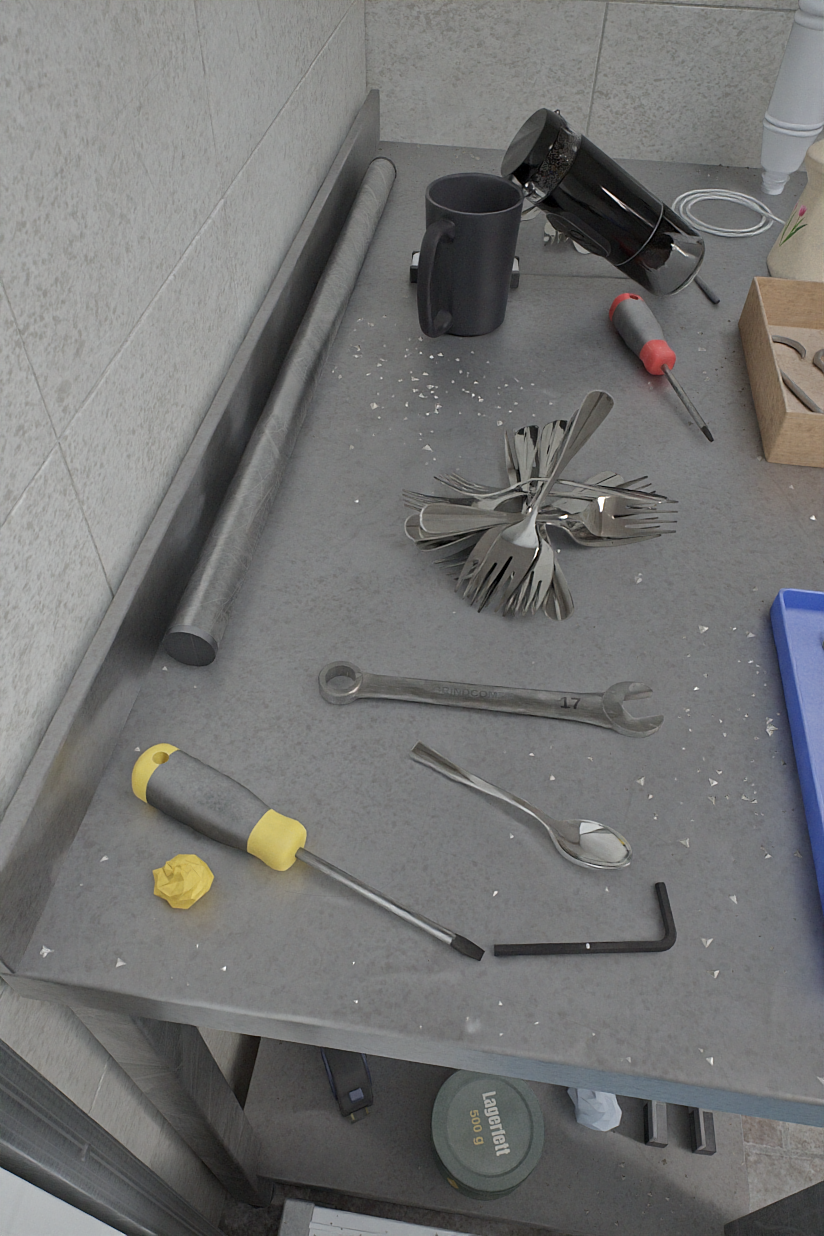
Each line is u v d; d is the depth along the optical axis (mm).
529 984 429
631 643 577
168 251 562
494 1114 911
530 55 1075
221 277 666
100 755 496
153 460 578
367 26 1077
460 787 502
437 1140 893
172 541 569
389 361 796
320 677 539
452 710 538
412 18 1064
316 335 764
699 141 1120
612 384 777
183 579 598
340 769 509
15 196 388
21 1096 349
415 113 1143
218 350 679
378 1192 925
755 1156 1119
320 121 912
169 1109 678
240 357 688
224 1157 814
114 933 443
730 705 544
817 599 584
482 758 516
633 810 494
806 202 848
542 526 628
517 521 609
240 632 578
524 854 475
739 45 1037
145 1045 536
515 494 631
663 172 1089
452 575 616
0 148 373
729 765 515
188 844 476
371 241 953
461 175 784
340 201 950
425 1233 650
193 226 599
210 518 640
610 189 783
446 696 536
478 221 734
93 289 469
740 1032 416
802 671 559
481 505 637
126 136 486
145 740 520
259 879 463
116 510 530
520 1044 411
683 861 474
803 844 482
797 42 929
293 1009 420
